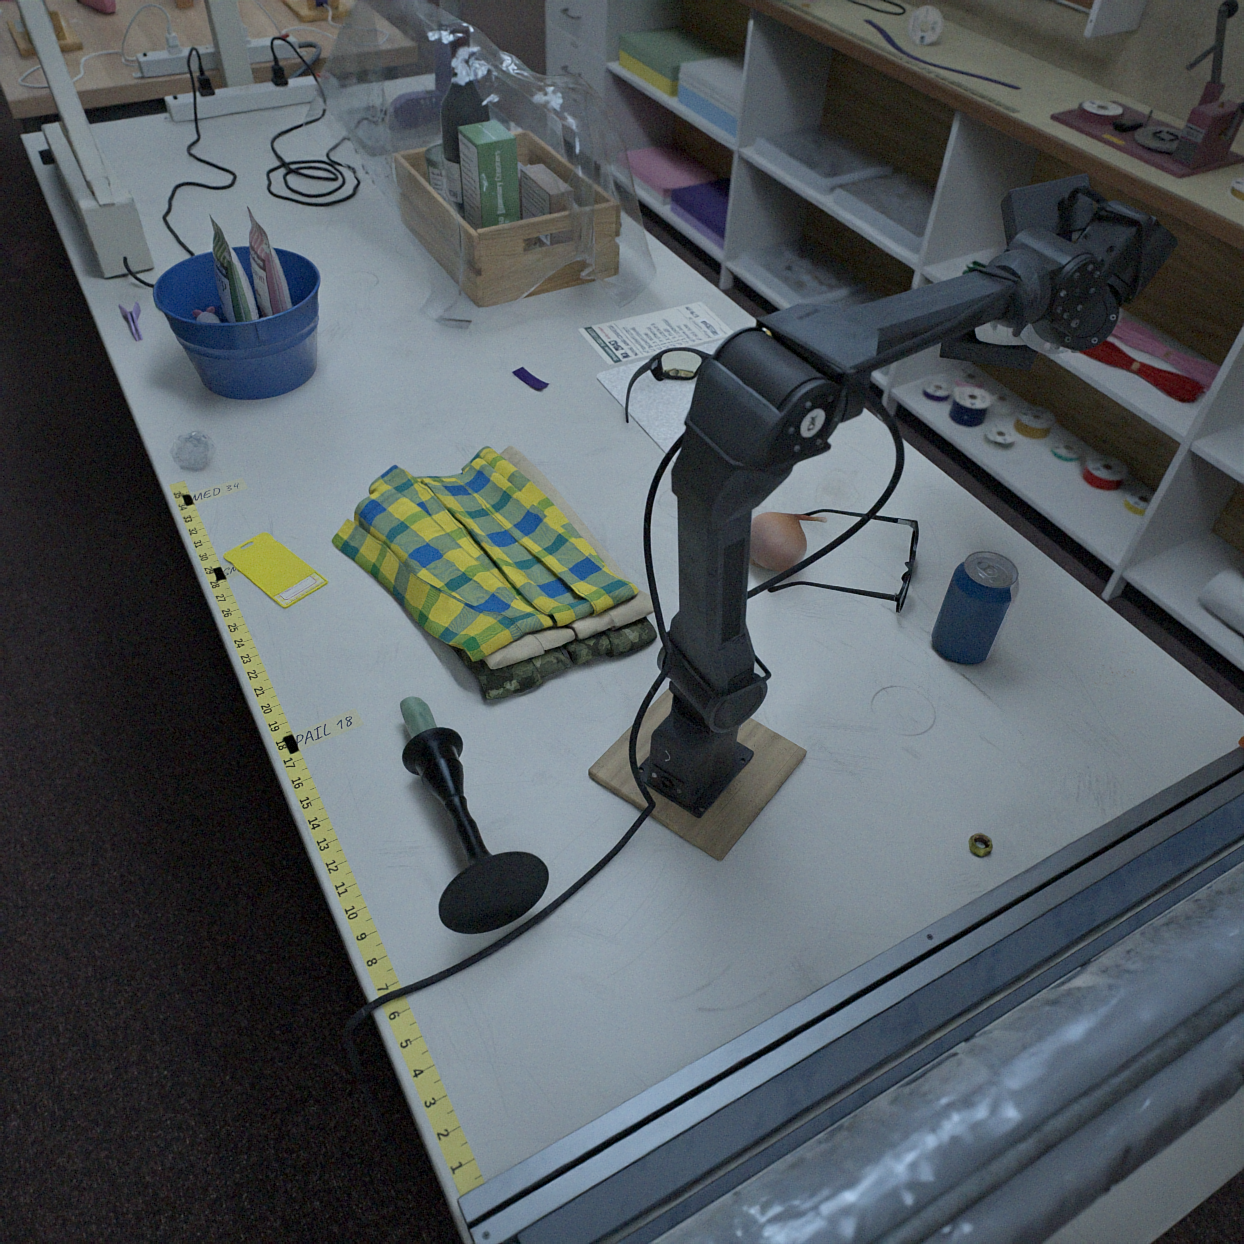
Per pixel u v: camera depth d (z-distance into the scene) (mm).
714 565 750
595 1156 734
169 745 2089
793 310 709
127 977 1749
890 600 1112
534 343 1518
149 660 2246
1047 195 868
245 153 1959
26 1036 1674
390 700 1036
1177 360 2331
